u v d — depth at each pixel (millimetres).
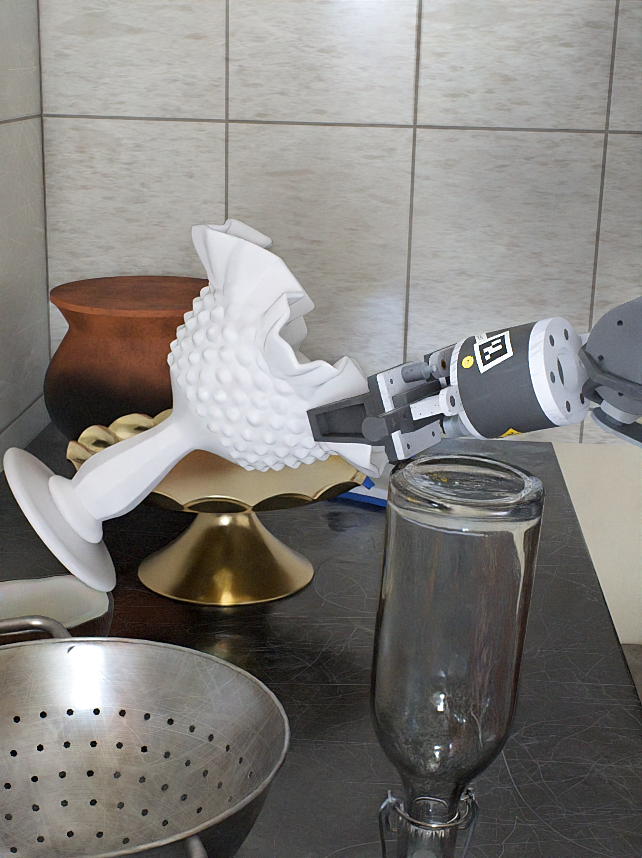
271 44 1414
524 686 930
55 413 1332
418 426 697
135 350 1294
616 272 1454
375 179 1445
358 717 881
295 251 1472
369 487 1286
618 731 872
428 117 1423
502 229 1450
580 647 993
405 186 1444
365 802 783
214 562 1069
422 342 1490
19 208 1383
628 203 1433
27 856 721
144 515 1244
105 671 775
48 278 1500
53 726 768
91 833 739
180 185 1461
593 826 765
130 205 1471
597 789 803
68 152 1460
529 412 687
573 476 1530
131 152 1455
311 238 1467
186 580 1064
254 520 1096
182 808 733
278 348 733
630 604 1567
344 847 738
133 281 1421
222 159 1450
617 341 659
